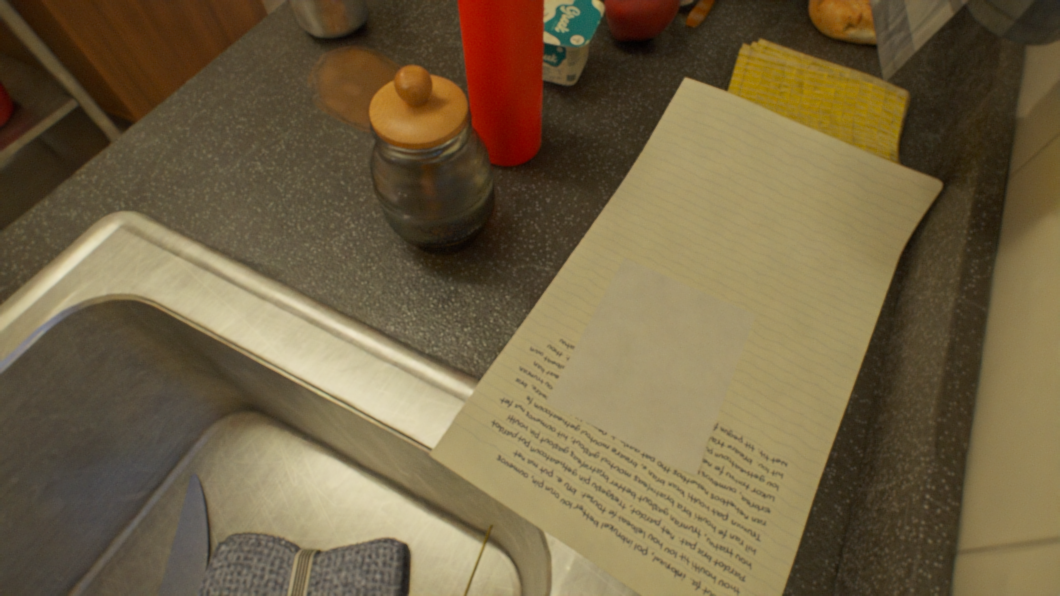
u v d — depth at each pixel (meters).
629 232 0.417
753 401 0.354
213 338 0.375
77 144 1.604
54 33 1.330
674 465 0.329
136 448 0.476
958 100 0.455
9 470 0.387
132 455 0.475
